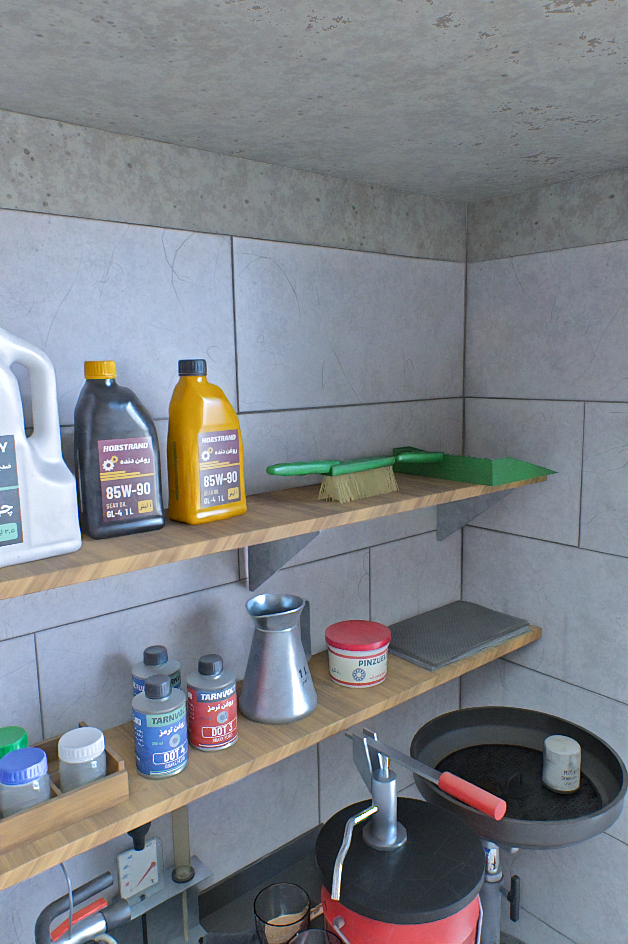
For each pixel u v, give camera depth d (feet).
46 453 2.771
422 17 2.216
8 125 2.963
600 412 4.330
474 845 3.385
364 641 3.921
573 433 4.486
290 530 3.235
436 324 4.842
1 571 2.553
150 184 3.397
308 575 4.331
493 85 2.779
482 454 5.052
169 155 3.444
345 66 2.574
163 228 3.466
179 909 3.887
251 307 3.849
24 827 2.682
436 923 3.051
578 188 4.272
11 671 3.220
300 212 3.992
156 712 3.050
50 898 3.468
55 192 3.116
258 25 2.248
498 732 4.798
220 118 3.095
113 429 2.946
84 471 2.939
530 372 4.672
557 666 4.777
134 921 3.708
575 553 4.574
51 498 2.683
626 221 4.074
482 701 5.317
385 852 3.348
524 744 4.721
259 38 2.339
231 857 4.184
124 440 2.980
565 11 2.195
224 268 3.713
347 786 4.769
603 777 4.279
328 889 3.186
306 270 4.066
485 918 4.455
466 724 4.799
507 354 4.793
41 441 2.762
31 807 2.712
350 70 2.610
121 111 2.987
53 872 3.463
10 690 3.226
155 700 3.099
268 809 4.332
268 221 3.859
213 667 3.312
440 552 5.138
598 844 4.691
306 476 4.237
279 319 3.980
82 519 3.028
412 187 4.398
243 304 3.814
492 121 3.201
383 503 3.640
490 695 5.251
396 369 4.636
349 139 3.422
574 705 4.710
